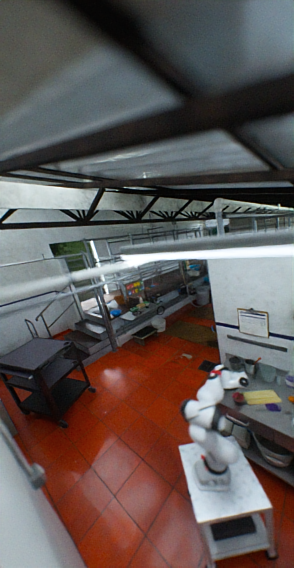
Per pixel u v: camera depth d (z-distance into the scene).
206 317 4.467
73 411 2.377
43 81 0.373
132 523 1.371
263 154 0.670
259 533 1.143
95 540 1.315
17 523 0.372
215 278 1.709
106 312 3.565
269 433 1.284
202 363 2.944
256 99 0.279
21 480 0.678
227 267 1.602
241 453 1.241
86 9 0.194
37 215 4.064
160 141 0.413
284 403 1.397
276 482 1.486
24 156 0.756
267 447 1.567
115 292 5.423
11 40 0.314
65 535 1.045
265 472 1.554
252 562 1.148
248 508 0.996
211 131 0.348
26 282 3.967
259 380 1.631
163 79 0.293
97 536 1.332
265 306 1.522
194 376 2.690
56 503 1.534
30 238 3.987
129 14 0.220
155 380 2.711
